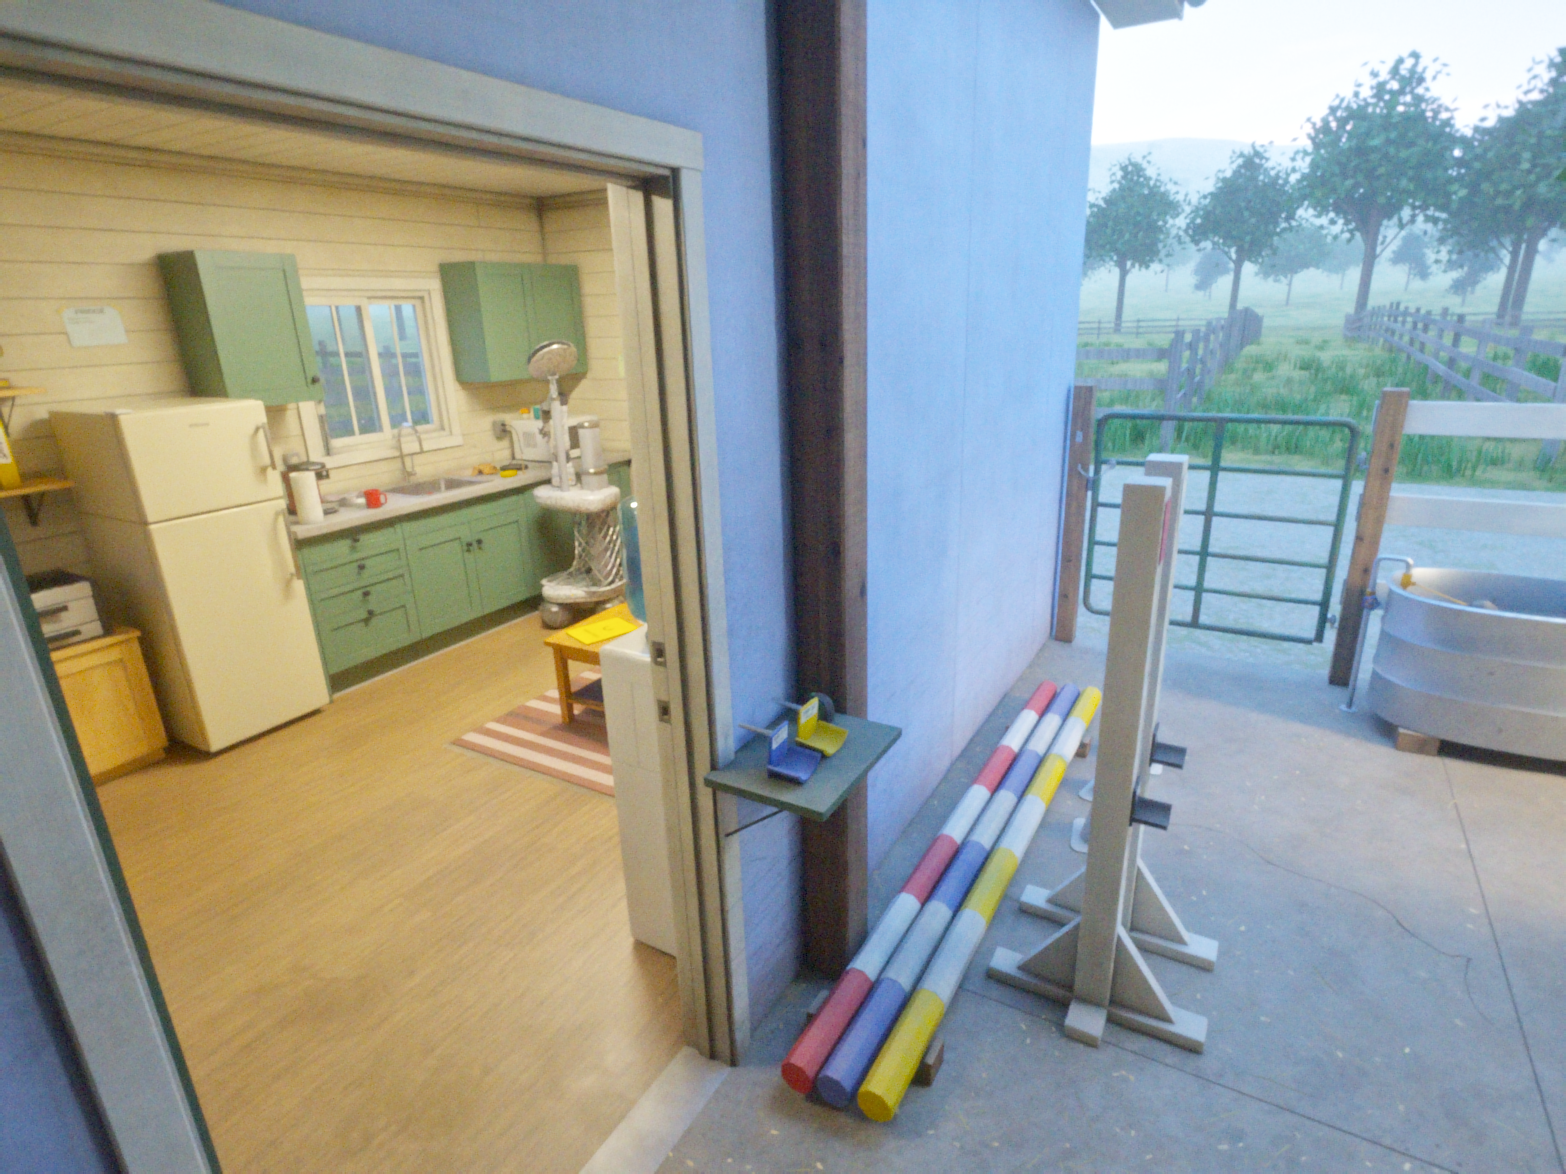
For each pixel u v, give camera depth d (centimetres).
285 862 302.4
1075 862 289.3
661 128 143.2
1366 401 1279.7
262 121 96.5
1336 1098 201.6
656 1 140.9
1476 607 348.9
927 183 247.4
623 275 160.7
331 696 426.9
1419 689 345.0
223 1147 198.0
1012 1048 217.8
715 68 156.5
